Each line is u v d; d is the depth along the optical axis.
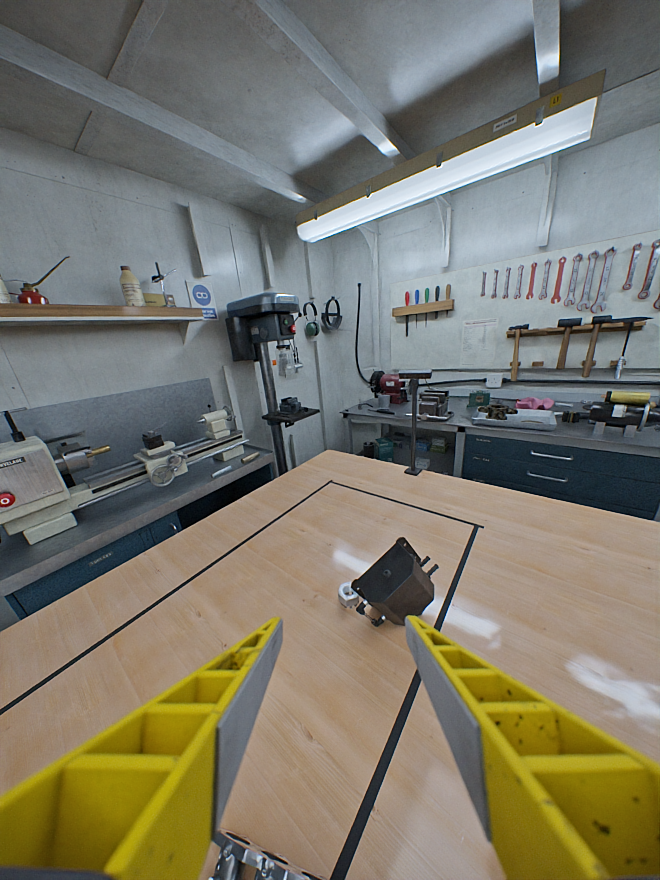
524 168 1.401
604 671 0.474
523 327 1.573
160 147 1.036
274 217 1.711
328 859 0.323
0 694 0.519
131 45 0.676
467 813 0.346
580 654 0.502
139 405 1.279
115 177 1.111
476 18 0.689
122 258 1.171
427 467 1.769
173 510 1.014
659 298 1.271
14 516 0.786
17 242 0.936
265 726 0.446
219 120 0.939
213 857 0.331
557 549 0.740
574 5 0.674
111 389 1.211
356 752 0.409
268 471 1.411
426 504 0.987
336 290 2.302
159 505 1.005
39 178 0.952
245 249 1.614
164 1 0.595
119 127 0.925
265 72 0.786
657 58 0.833
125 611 0.674
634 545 0.728
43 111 0.833
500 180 1.482
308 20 0.664
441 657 0.088
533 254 1.486
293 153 1.143
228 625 0.618
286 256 1.857
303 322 2.076
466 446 1.413
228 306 1.478
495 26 0.712
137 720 0.063
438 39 0.735
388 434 2.368
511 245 1.544
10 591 0.705
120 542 0.906
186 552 0.857
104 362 1.177
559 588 0.631
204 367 1.528
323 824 0.348
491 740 0.055
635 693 0.442
